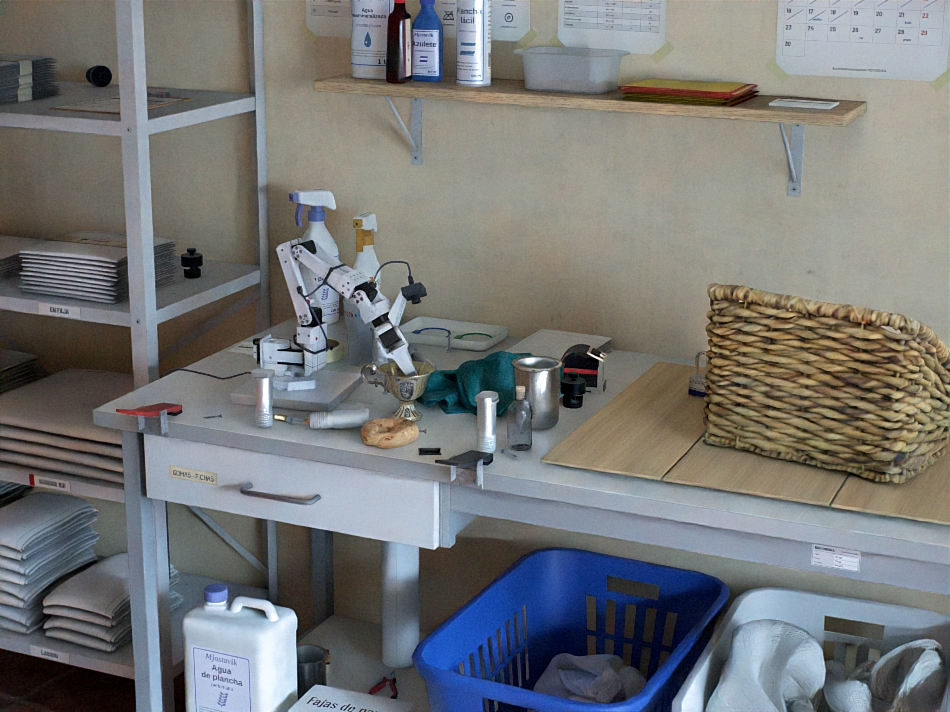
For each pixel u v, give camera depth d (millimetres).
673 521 2493
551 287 3283
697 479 2500
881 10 2895
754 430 2588
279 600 3747
